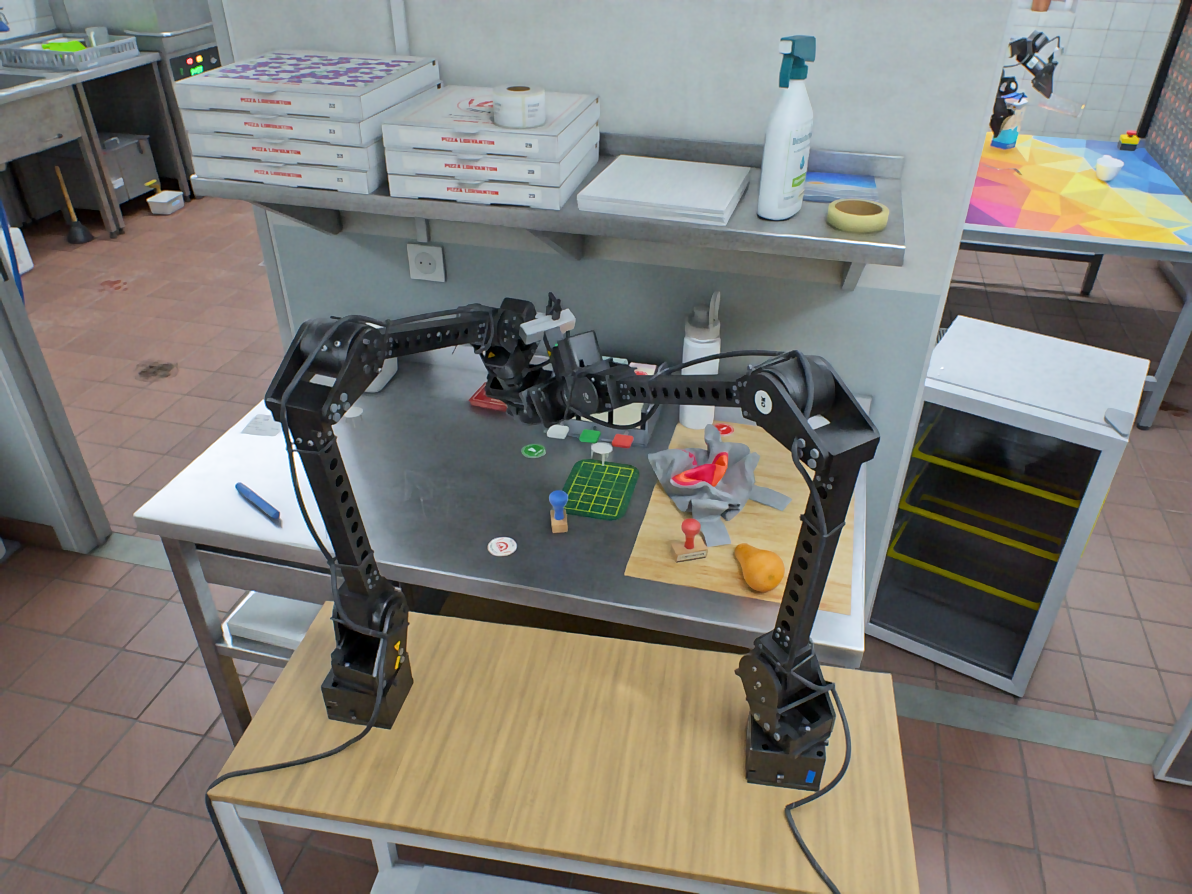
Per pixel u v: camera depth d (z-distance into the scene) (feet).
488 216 4.847
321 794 3.797
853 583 4.842
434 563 4.938
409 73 5.197
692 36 5.189
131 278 15.524
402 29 5.537
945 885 6.489
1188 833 6.862
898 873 3.531
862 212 4.725
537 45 5.433
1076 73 18.059
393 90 5.031
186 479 5.571
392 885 5.929
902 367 5.993
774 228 4.567
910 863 3.567
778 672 3.614
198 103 4.884
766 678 3.641
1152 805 7.063
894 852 3.606
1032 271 16.266
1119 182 12.371
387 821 3.695
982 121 5.059
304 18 5.698
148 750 7.383
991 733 7.626
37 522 9.332
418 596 5.426
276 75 5.023
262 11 5.741
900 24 4.895
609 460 5.802
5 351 8.089
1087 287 15.327
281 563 5.321
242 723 6.432
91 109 18.477
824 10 4.949
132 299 14.796
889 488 6.536
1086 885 6.503
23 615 8.667
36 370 8.402
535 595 4.798
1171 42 13.167
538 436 6.032
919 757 7.421
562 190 4.767
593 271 6.169
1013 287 15.651
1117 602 9.000
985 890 6.463
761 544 5.104
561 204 4.784
